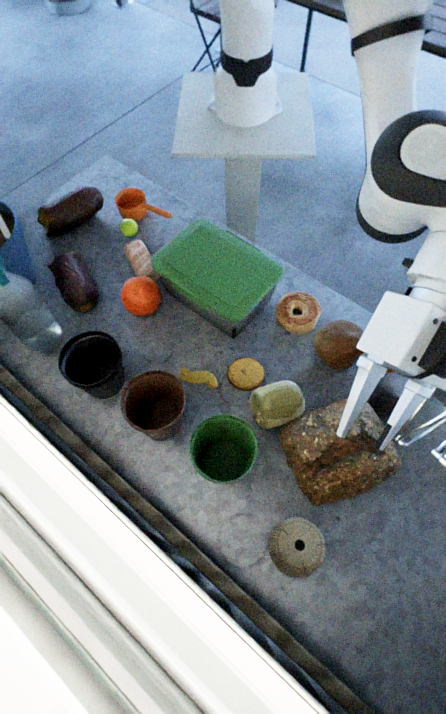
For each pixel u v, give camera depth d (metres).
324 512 0.623
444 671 0.533
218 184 2.228
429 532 0.608
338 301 0.799
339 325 0.694
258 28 0.828
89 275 0.790
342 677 0.531
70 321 0.787
